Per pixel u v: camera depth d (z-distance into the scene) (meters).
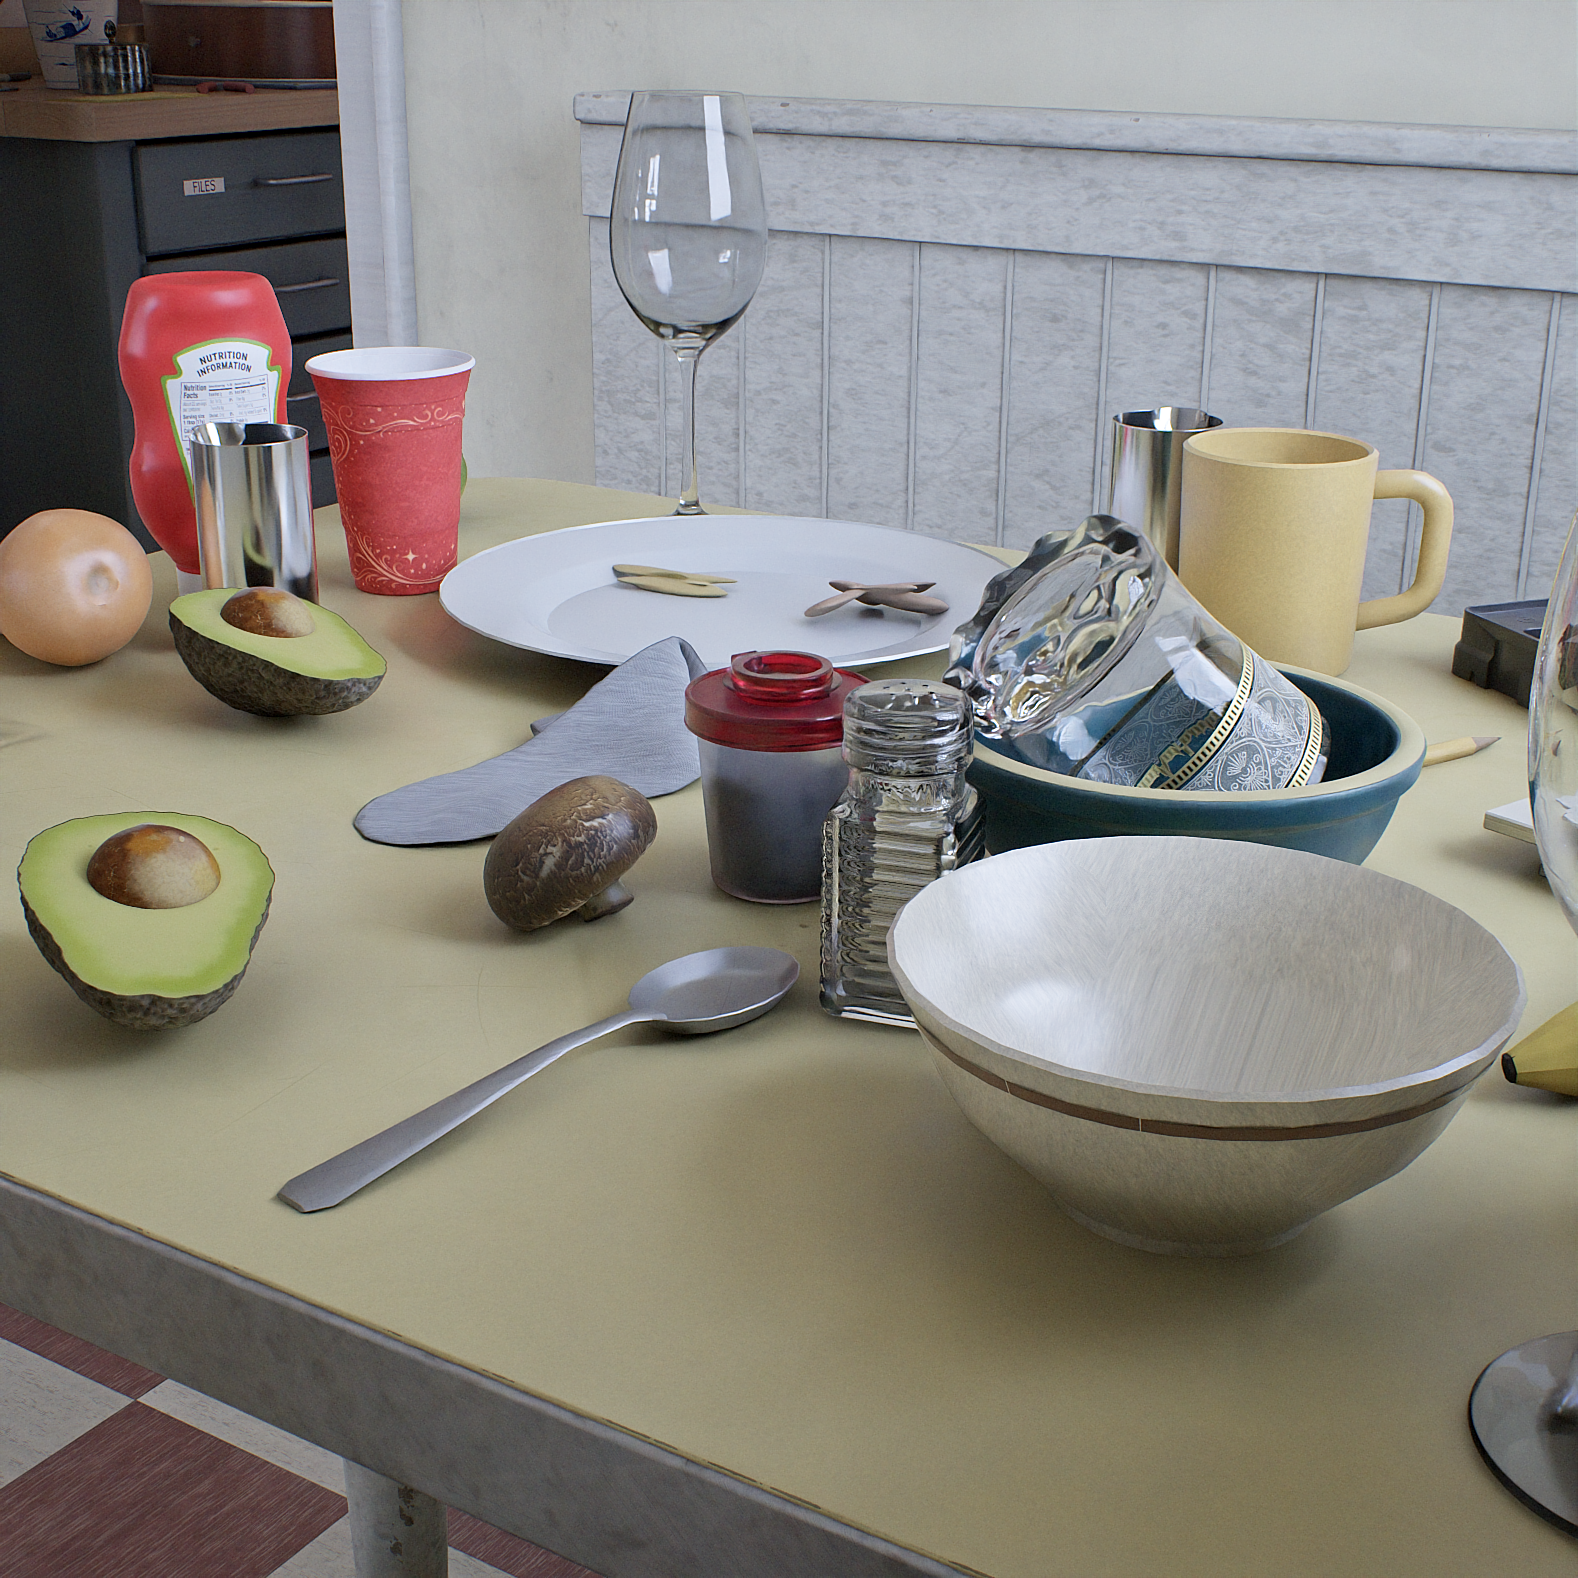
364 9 1.835
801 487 1.704
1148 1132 0.480
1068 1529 0.437
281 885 0.739
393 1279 0.518
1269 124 1.417
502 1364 0.487
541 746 0.856
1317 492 0.917
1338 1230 0.541
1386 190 1.397
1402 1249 0.533
